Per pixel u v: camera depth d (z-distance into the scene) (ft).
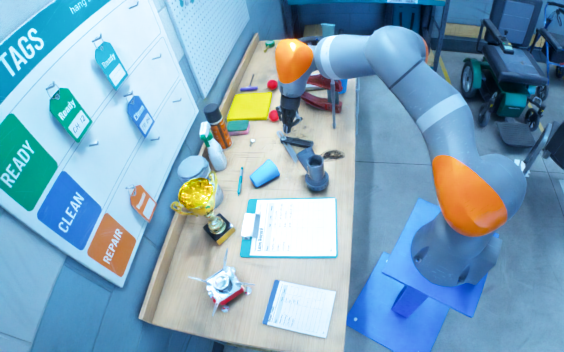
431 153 2.250
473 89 7.352
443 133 2.087
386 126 7.677
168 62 3.074
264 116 4.436
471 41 9.010
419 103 2.170
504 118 7.340
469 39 8.974
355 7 9.002
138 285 2.818
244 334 2.720
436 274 2.818
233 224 3.474
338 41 2.644
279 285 2.953
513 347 4.180
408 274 3.014
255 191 3.710
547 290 4.597
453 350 4.411
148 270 2.995
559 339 4.003
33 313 1.597
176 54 3.285
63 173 1.869
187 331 2.790
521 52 6.430
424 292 2.871
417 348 4.525
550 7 7.070
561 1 6.742
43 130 1.668
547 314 4.339
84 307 2.088
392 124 7.694
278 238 3.274
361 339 4.817
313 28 9.383
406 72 2.101
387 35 2.109
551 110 7.310
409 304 4.337
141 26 2.542
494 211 1.865
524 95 6.345
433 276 2.856
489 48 6.648
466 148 1.981
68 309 1.919
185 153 3.698
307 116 4.386
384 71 2.200
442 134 2.094
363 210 6.325
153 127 2.934
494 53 6.495
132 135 2.620
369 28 9.529
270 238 3.287
